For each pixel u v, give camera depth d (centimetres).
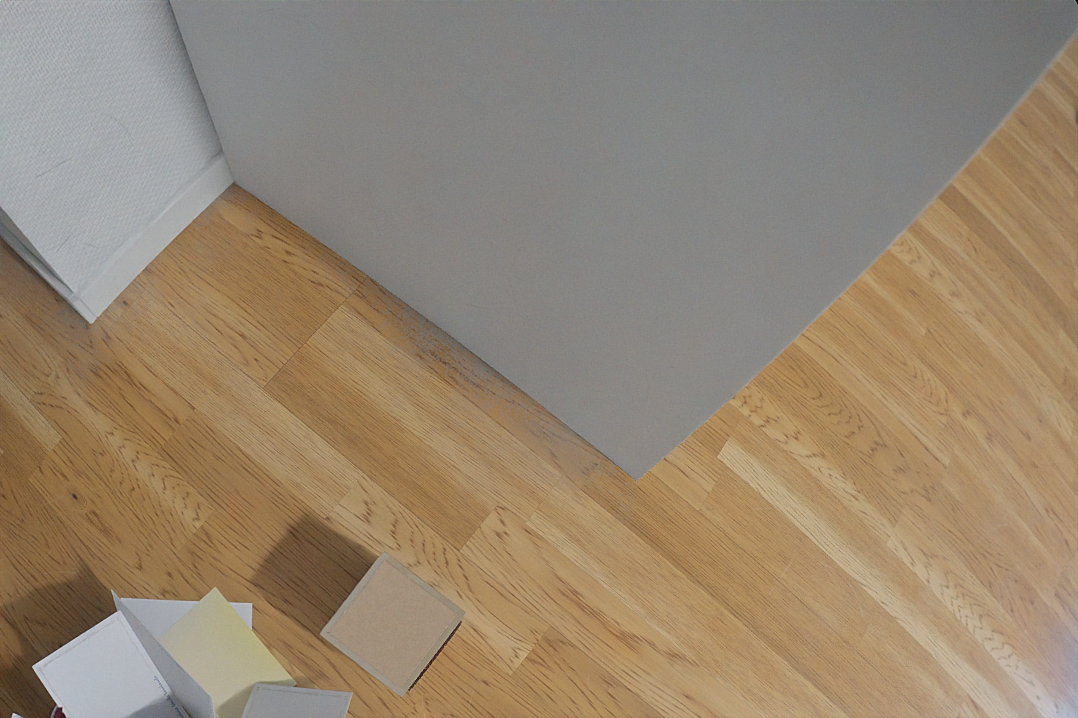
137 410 83.4
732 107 30.9
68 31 54.0
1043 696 67.5
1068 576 71.9
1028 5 14.0
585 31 33.6
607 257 50.3
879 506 76.9
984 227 88.4
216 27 59.0
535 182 49.0
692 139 34.9
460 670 74.2
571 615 75.4
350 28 47.2
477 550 77.7
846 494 77.5
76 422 83.3
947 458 78.1
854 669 71.6
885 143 25.2
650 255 46.4
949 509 76.2
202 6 57.0
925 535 75.5
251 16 53.8
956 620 72.1
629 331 56.2
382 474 80.3
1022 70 16.3
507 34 37.9
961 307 84.2
